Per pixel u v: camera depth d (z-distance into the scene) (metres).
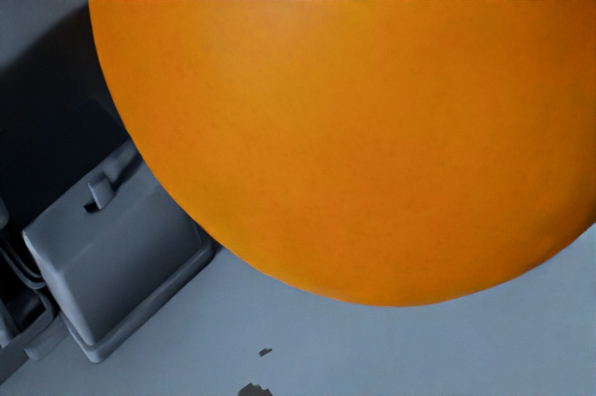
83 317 0.266
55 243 0.261
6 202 0.284
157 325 0.281
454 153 0.083
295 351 0.269
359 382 0.260
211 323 0.279
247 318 0.279
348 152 0.082
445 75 0.079
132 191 0.269
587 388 0.249
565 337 0.260
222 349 0.273
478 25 0.078
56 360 0.278
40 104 0.355
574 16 0.080
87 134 0.297
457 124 0.081
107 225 0.262
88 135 0.297
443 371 0.259
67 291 0.259
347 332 0.271
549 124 0.084
